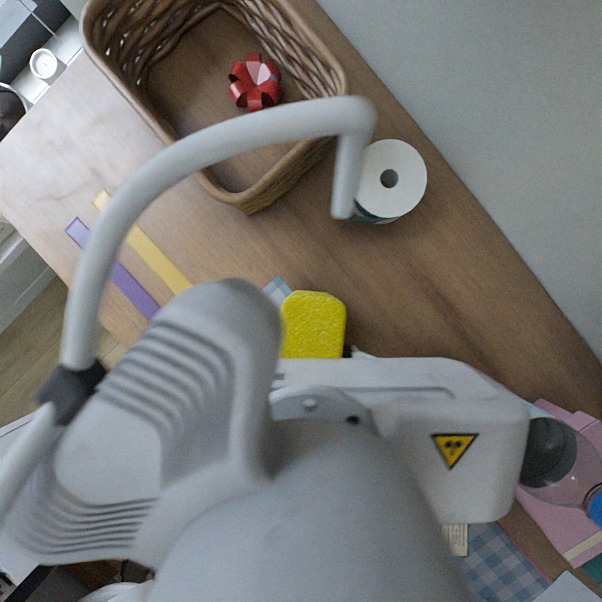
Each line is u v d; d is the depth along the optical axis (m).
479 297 0.271
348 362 0.146
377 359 0.149
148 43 0.229
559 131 0.163
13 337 1.235
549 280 0.259
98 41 0.197
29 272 1.074
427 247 0.267
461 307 0.272
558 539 0.235
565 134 0.162
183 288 0.278
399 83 0.239
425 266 0.269
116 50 0.213
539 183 0.198
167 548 0.051
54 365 1.245
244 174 0.259
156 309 0.281
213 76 0.249
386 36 0.215
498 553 0.302
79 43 0.620
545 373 0.278
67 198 0.271
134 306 0.281
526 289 0.269
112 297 0.281
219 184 0.250
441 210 0.262
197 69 0.249
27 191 0.271
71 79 0.257
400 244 0.267
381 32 0.216
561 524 0.234
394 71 0.234
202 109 0.253
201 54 0.247
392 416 0.086
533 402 0.282
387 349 0.279
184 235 0.272
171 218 0.270
